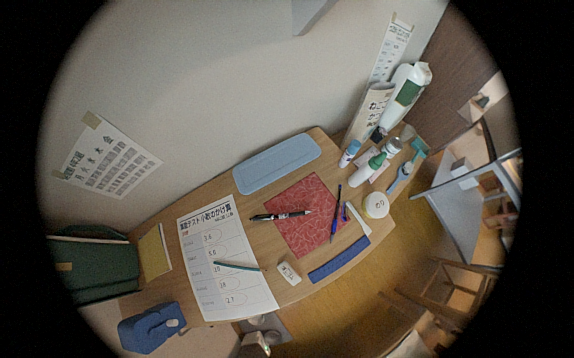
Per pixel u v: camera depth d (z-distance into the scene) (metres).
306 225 0.242
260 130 0.280
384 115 0.374
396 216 0.780
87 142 0.063
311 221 0.245
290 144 0.301
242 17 0.082
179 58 0.089
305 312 0.564
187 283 0.191
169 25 0.053
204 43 0.091
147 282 0.173
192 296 0.176
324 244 0.220
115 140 0.098
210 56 0.109
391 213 0.802
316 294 0.626
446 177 0.615
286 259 0.215
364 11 0.096
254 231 0.247
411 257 0.587
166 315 0.114
